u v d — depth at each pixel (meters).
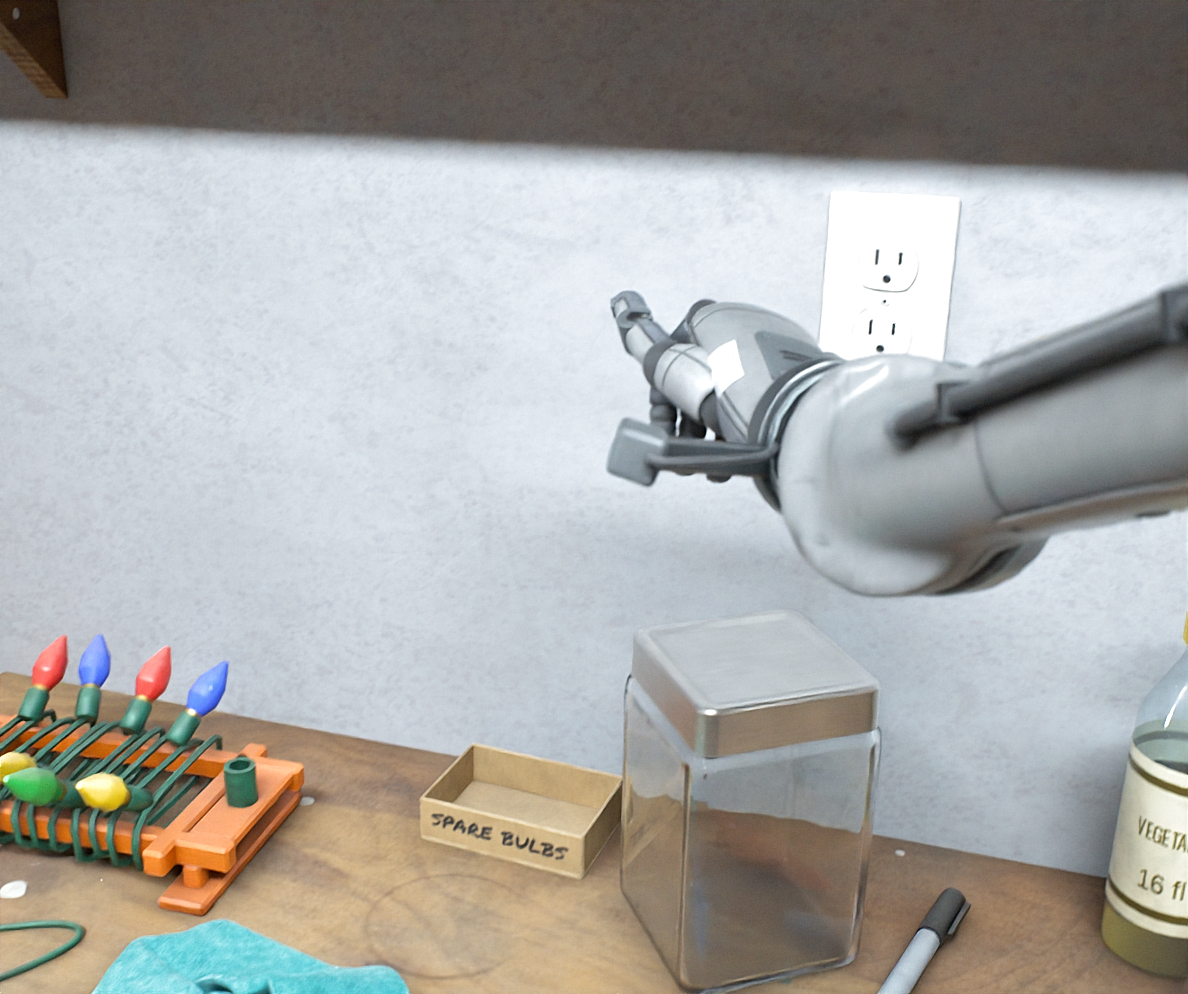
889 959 0.763
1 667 1.076
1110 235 0.723
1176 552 0.764
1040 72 0.709
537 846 0.833
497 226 0.829
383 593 0.941
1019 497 0.366
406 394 0.886
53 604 1.038
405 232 0.849
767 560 0.843
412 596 0.934
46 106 0.901
